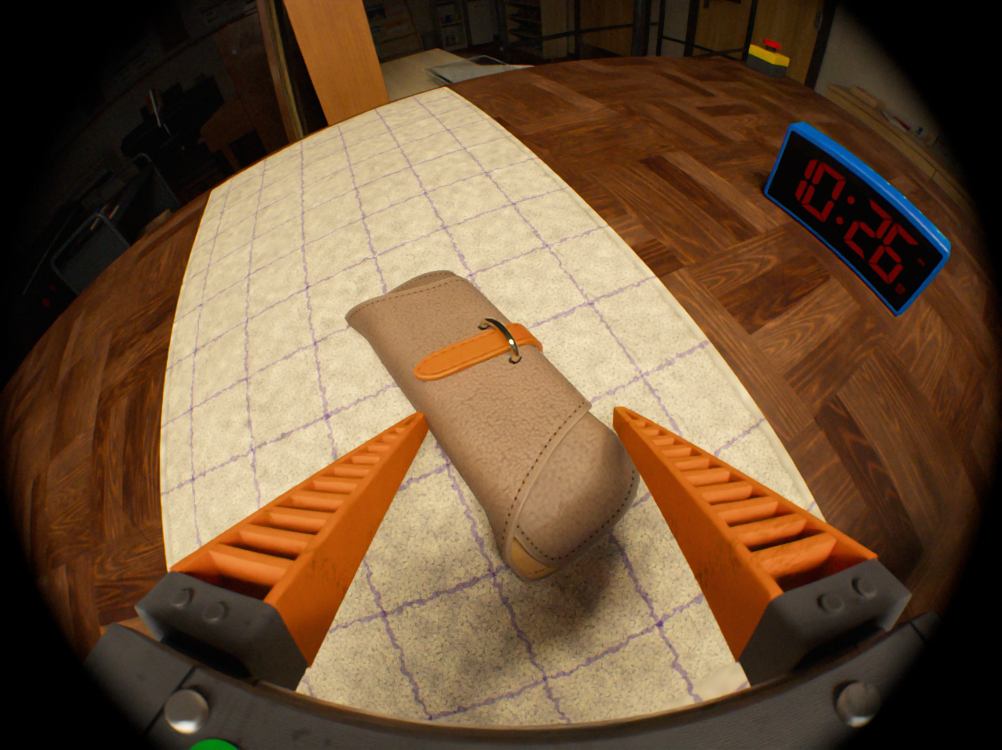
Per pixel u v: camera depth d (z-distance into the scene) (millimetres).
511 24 3214
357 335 208
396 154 316
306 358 204
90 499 170
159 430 195
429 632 130
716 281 208
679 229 234
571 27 2735
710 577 62
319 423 182
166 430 190
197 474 172
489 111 357
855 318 185
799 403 163
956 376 148
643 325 192
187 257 296
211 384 203
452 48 3608
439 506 157
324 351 205
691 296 204
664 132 311
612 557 139
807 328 185
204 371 210
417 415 150
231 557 55
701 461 94
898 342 171
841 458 144
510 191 262
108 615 125
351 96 475
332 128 387
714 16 1453
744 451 153
